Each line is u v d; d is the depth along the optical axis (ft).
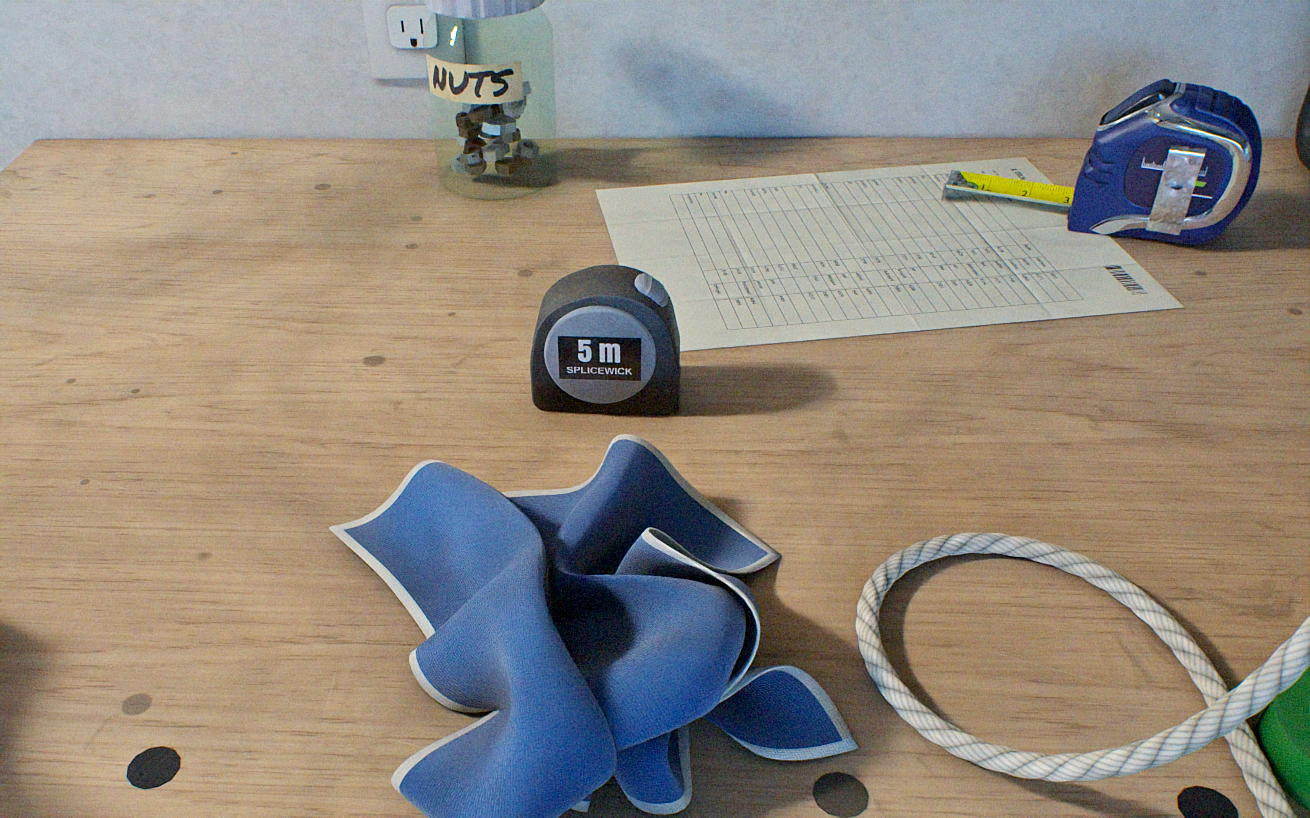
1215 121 2.130
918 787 1.318
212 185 2.670
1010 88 2.701
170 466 1.834
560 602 1.471
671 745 1.360
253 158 2.786
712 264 2.296
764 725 1.376
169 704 1.448
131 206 2.594
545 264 2.322
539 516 1.699
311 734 1.404
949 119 2.755
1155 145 2.192
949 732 1.331
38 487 1.802
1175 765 1.331
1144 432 1.827
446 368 2.033
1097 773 1.204
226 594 1.601
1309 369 1.951
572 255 2.349
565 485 1.766
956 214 2.436
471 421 1.905
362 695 1.450
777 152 2.721
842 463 1.788
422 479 1.680
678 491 1.682
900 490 1.733
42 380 2.042
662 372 1.846
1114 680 1.432
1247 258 2.256
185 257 2.393
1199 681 1.402
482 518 1.545
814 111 2.766
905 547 1.634
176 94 2.851
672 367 1.839
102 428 1.921
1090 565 1.552
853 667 1.462
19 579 1.637
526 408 1.930
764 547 1.634
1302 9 2.552
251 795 1.336
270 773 1.360
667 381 1.856
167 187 2.669
